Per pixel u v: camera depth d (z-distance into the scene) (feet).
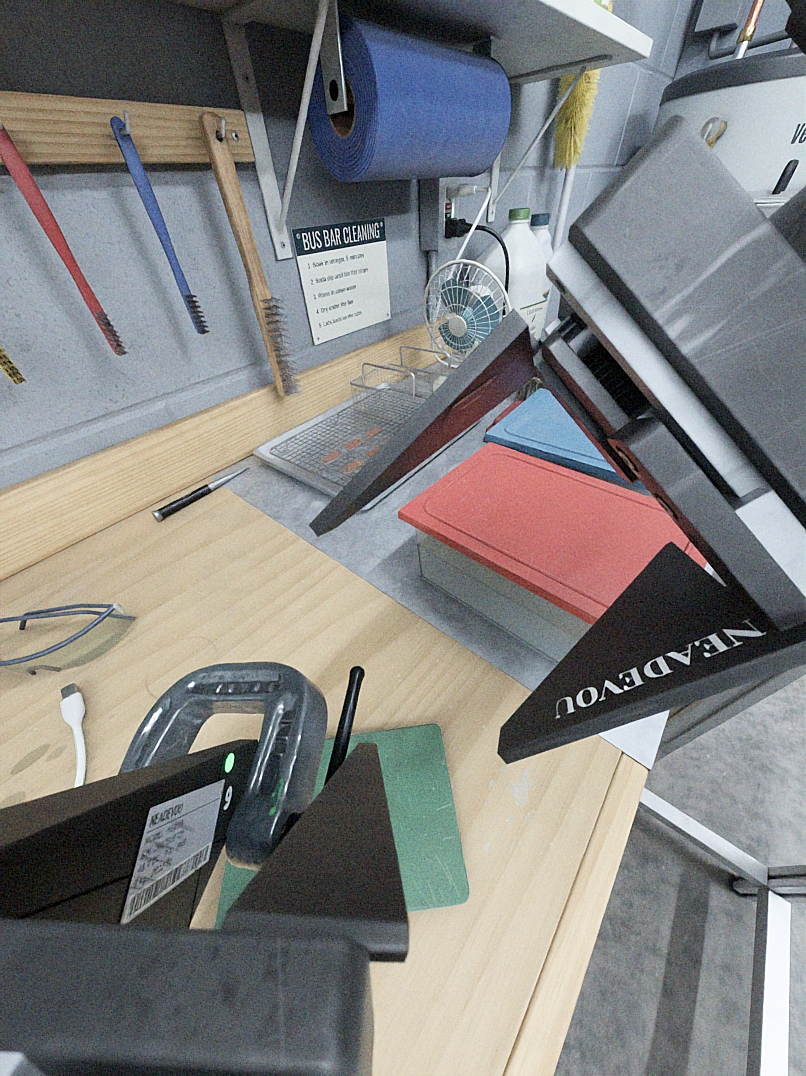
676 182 0.191
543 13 1.380
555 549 0.904
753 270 0.190
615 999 2.399
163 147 1.204
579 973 0.623
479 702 0.958
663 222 0.197
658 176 0.192
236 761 0.368
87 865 0.200
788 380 0.198
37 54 0.994
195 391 1.670
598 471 1.161
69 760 0.908
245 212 1.367
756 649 0.244
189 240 1.414
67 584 1.341
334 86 1.227
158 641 1.144
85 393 1.373
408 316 2.496
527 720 0.348
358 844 0.170
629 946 2.560
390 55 1.179
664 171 0.191
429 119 1.358
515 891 0.699
